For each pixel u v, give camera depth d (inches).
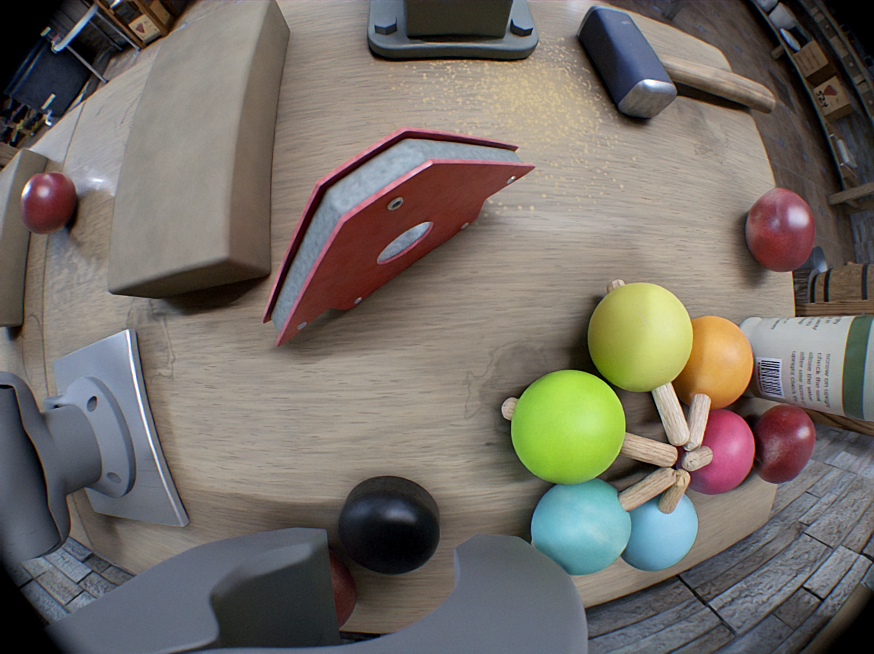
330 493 6.93
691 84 6.77
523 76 7.12
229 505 6.78
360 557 5.59
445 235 6.48
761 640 3.29
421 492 6.61
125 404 6.19
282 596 2.21
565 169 7.17
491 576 2.05
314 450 6.91
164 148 4.76
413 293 7.01
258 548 2.28
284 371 6.87
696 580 7.23
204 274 5.38
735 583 6.14
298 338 6.89
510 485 7.13
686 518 5.23
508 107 7.10
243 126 5.15
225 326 6.79
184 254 4.83
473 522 7.09
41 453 3.20
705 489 5.61
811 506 7.35
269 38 5.49
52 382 6.31
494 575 2.07
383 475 6.99
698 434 5.00
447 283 7.04
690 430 5.15
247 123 5.29
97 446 5.24
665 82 5.73
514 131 7.11
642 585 7.39
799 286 37.19
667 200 7.32
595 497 5.51
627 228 7.25
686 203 7.36
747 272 7.50
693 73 6.36
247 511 6.81
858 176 38.76
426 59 6.99
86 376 6.08
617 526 5.03
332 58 6.87
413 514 5.85
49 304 6.30
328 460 6.93
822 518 6.16
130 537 6.52
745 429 5.37
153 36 36.05
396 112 6.97
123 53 37.20
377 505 5.81
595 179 7.21
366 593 6.97
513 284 7.11
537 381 6.06
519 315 7.12
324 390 6.92
